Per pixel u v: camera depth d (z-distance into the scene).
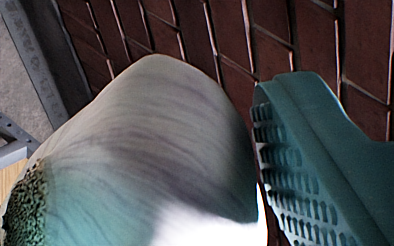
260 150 0.164
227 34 1.116
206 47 1.184
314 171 0.129
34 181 0.159
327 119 0.140
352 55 0.940
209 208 0.144
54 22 1.527
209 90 0.156
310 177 0.129
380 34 0.874
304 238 0.143
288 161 0.141
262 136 0.159
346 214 0.117
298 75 0.155
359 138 0.133
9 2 1.560
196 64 1.246
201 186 0.144
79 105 1.753
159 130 0.147
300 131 0.139
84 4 1.391
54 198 0.156
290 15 0.986
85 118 0.156
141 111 0.149
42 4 1.508
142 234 0.143
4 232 0.176
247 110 1.227
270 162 0.156
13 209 0.163
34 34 1.627
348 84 0.996
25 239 0.159
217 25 1.119
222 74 1.219
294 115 0.143
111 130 0.149
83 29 1.469
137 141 0.146
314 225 0.133
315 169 0.129
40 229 0.156
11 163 1.396
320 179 0.126
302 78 0.153
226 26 1.103
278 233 1.477
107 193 0.146
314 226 0.133
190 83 0.153
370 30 0.883
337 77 0.993
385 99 0.950
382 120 0.985
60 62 1.654
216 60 1.196
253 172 0.157
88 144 0.151
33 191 0.158
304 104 0.145
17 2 1.560
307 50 1.000
